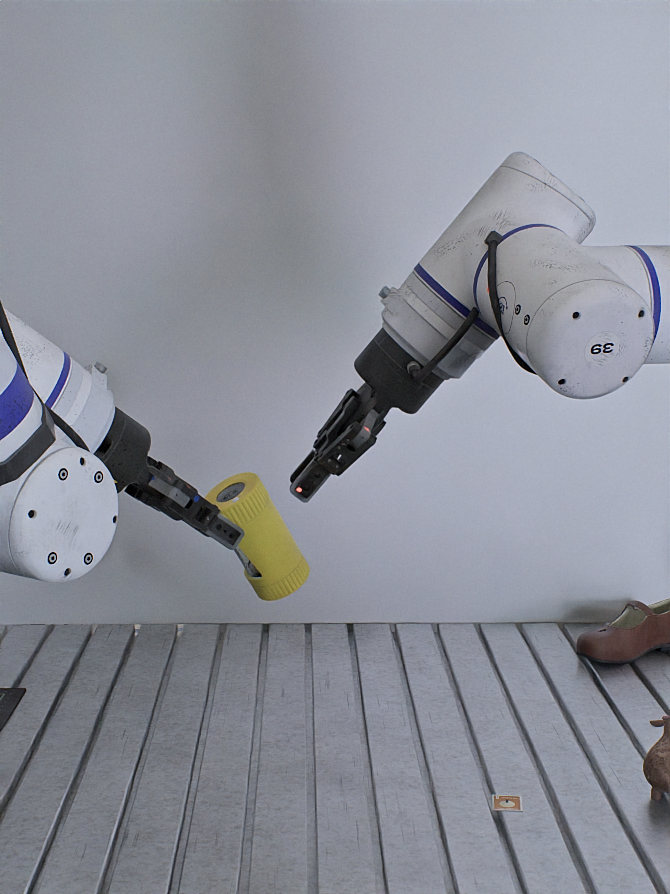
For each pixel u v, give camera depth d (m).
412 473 1.793
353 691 1.563
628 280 1.108
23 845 1.178
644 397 1.784
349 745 1.403
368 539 1.806
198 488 1.788
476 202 1.210
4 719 1.465
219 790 1.292
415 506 1.800
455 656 1.689
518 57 1.708
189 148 1.715
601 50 1.709
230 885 1.109
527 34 1.704
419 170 1.728
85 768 1.345
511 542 1.812
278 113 1.711
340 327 1.758
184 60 1.697
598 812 1.249
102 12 1.685
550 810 1.252
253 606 1.817
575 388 1.085
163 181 1.721
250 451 1.782
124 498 1.788
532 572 1.820
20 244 1.729
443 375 1.241
